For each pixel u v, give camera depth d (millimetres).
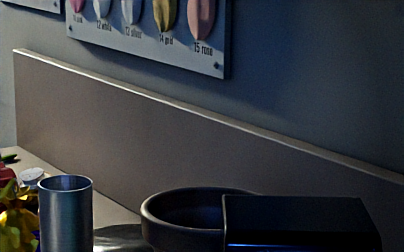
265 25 774
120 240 847
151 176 942
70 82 1083
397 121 655
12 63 1296
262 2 773
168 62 906
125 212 990
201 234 657
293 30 742
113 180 1020
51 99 1140
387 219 648
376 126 675
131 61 989
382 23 655
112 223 957
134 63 983
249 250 502
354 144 698
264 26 775
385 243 653
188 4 853
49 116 1153
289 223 519
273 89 777
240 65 814
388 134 665
